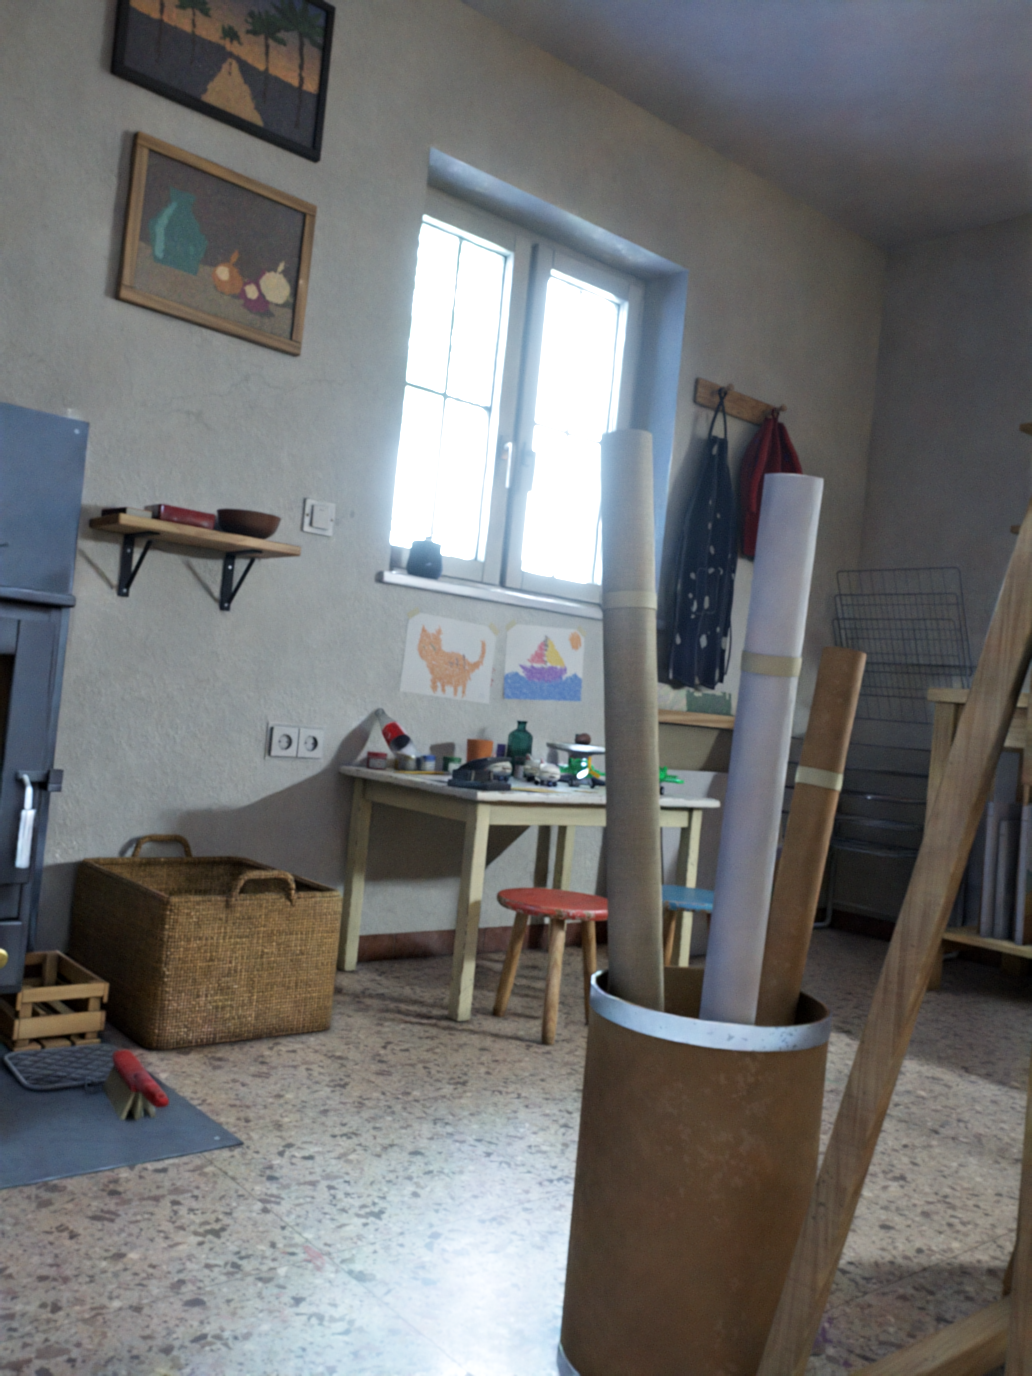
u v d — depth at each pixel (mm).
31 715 1901
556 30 3133
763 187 3859
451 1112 1952
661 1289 1117
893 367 4265
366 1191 1611
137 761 2582
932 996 3243
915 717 4073
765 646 1081
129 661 2560
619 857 1268
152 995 2129
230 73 2632
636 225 3493
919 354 4188
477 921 2527
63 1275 1316
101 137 2473
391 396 2965
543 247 3464
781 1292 1134
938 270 4160
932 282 4174
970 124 3406
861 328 4246
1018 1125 2182
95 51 2458
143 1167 1621
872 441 4305
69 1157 1622
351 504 2903
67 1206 1484
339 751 2913
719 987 1122
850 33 3025
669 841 3459
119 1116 1778
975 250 4058
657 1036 1132
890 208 3980
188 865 2630
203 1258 1383
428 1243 1475
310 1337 1237
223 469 2681
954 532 4022
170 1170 1619
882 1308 1423
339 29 2824
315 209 2773
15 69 2358
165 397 2586
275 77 2703
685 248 3633
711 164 3692
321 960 2332
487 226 3328
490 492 3382
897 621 4160
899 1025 974
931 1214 1724
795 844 1280
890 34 3014
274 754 2783
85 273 2463
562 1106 2036
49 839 2467
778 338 3945
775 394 3948
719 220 3728
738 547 3861
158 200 2537
